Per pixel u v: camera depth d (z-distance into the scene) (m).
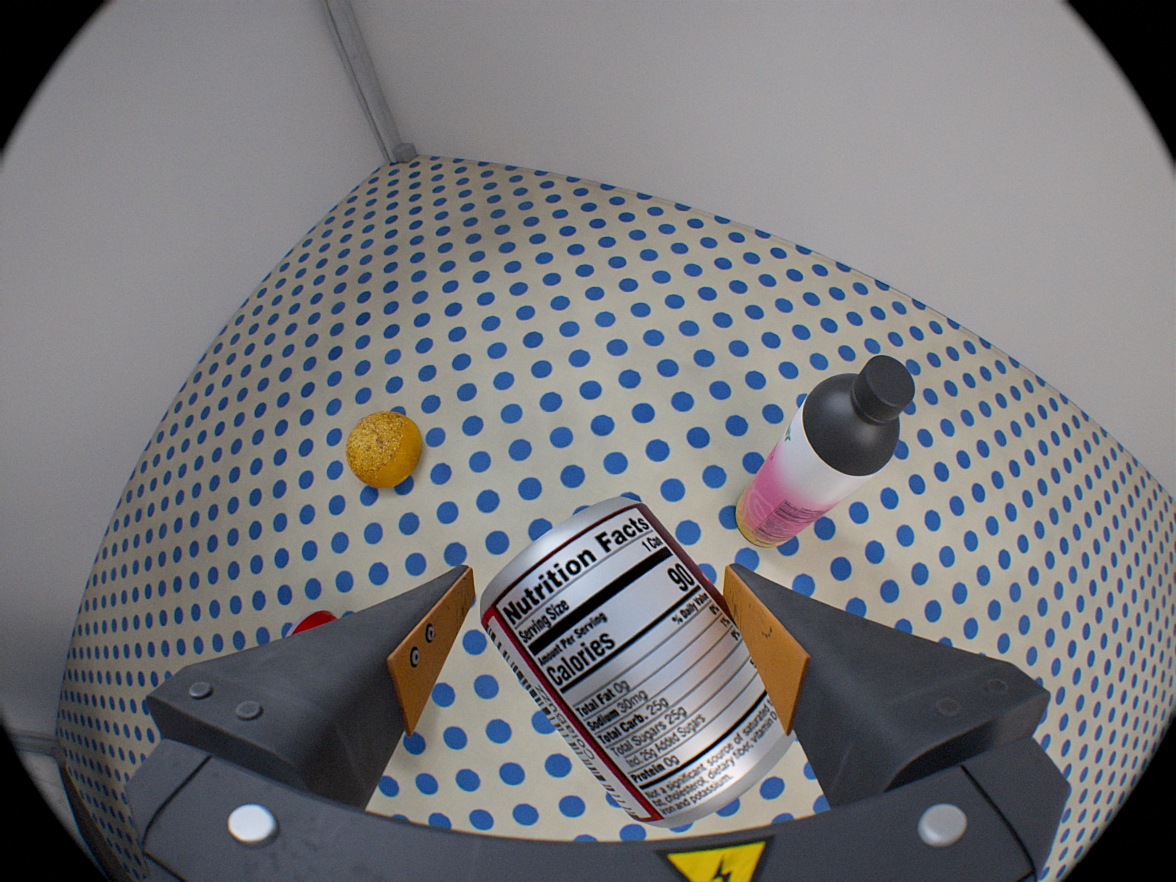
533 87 0.446
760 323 0.429
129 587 0.361
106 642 0.327
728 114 0.375
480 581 0.349
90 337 0.313
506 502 0.375
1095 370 0.295
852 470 0.186
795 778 0.258
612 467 0.380
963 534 0.318
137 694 0.300
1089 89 0.103
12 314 0.184
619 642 0.106
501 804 0.270
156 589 0.359
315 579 0.358
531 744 0.291
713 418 0.391
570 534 0.120
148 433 0.447
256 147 0.425
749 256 0.470
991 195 0.268
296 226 0.560
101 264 0.293
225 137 0.373
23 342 0.212
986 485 0.333
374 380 0.442
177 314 0.435
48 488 0.288
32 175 0.137
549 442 0.395
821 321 0.426
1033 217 0.248
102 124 0.197
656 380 0.411
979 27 0.145
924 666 0.057
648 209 0.515
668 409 0.398
